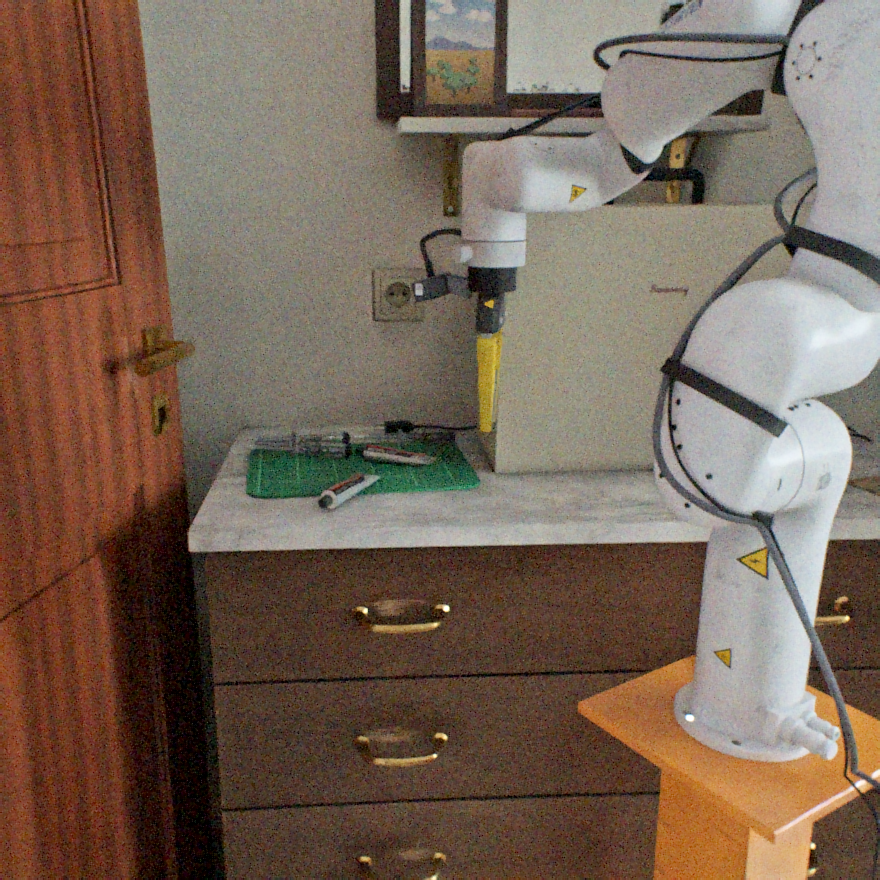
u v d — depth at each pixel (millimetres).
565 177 934
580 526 1020
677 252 1124
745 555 773
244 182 1329
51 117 897
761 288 653
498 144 946
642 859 1183
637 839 1173
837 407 1503
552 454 1194
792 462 713
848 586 1079
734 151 1365
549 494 1115
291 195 1339
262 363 1412
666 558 1052
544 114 1234
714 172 1372
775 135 1363
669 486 728
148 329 1074
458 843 1156
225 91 1291
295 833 1134
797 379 644
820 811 749
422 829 1146
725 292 706
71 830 1013
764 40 699
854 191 642
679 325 1153
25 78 858
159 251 1104
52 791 971
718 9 712
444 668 1077
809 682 1117
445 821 1144
